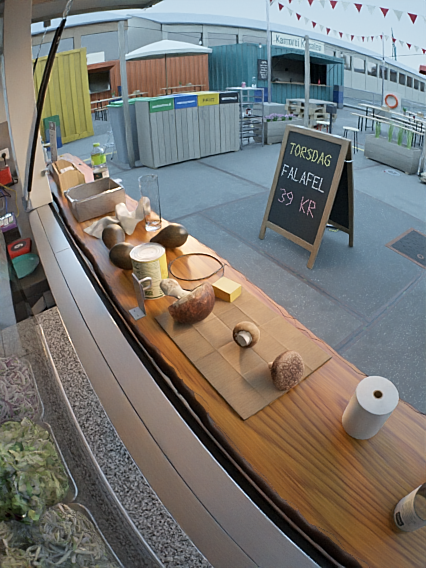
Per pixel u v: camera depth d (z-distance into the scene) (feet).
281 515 1.112
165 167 15.078
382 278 7.581
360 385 1.424
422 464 1.225
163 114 13.554
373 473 1.257
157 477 1.286
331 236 9.292
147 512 1.129
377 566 0.825
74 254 2.929
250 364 1.889
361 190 12.500
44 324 2.107
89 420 1.518
